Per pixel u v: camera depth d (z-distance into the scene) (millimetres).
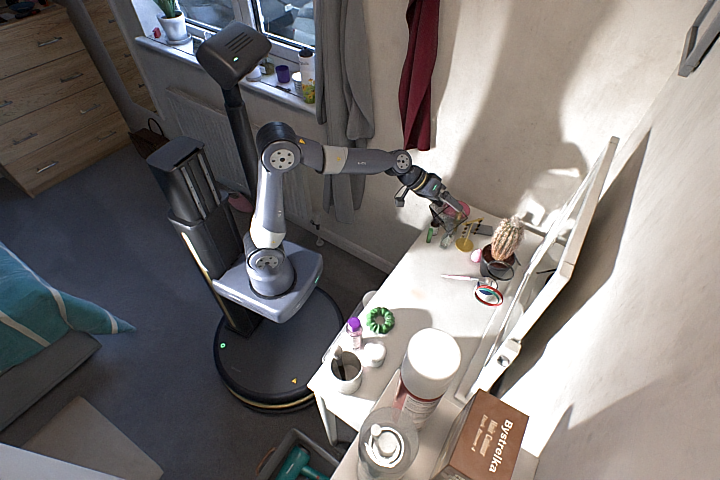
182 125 2261
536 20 961
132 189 2565
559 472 375
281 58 1761
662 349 304
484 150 1291
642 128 889
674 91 753
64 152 2505
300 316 1683
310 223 2185
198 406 1664
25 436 1572
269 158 843
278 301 1208
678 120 611
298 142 871
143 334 1880
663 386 276
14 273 1376
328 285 2093
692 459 213
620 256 543
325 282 2106
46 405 1653
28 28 2082
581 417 390
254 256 1067
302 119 1721
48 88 2278
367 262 2198
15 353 1399
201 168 1017
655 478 235
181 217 1077
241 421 1628
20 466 451
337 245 2268
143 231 2321
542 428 493
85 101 2477
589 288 620
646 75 907
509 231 1055
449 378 319
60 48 2242
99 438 1565
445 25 1095
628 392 322
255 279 1149
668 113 706
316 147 901
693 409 233
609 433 318
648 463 249
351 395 977
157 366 1776
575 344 539
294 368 1529
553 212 1297
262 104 1815
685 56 695
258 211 990
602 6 870
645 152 728
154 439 1575
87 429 1586
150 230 2328
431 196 1056
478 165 1345
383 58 1281
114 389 1704
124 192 2544
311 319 1674
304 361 1549
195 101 2028
